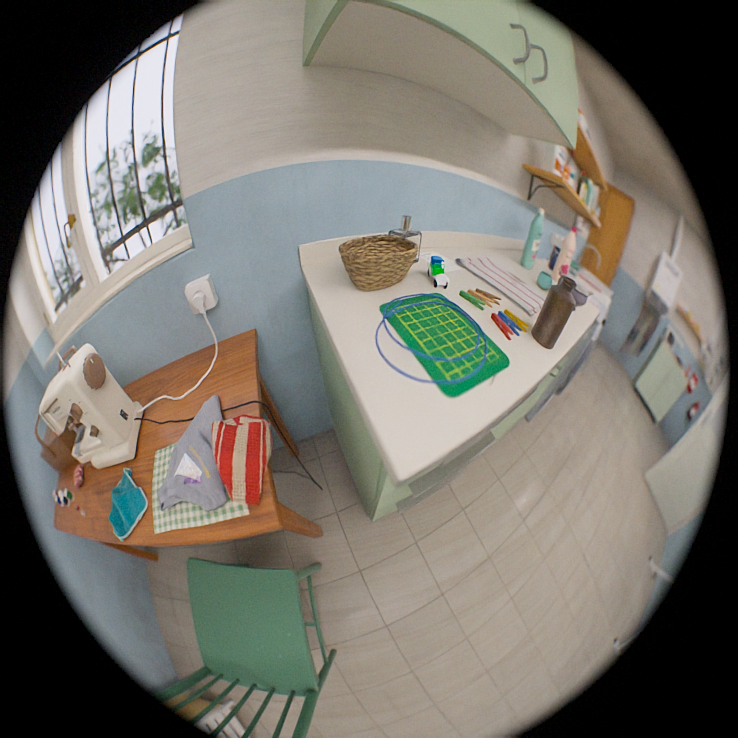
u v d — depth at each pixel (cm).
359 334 37.5
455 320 40.5
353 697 24.4
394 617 57.5
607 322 180.8
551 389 98.9
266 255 52.6
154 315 43.0
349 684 30.7
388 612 59.5
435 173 54.1
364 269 41.3
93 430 18.7
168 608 33.5
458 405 27.9
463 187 60.4
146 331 43.6
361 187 50.8
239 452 33.6
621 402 121.0
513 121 33.6
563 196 68.4
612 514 57.3
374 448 33.3
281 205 45.6
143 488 26.5
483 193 64.4
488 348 35.3
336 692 26.3
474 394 29.0
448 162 52.1
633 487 59.2
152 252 40.8
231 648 19.9
